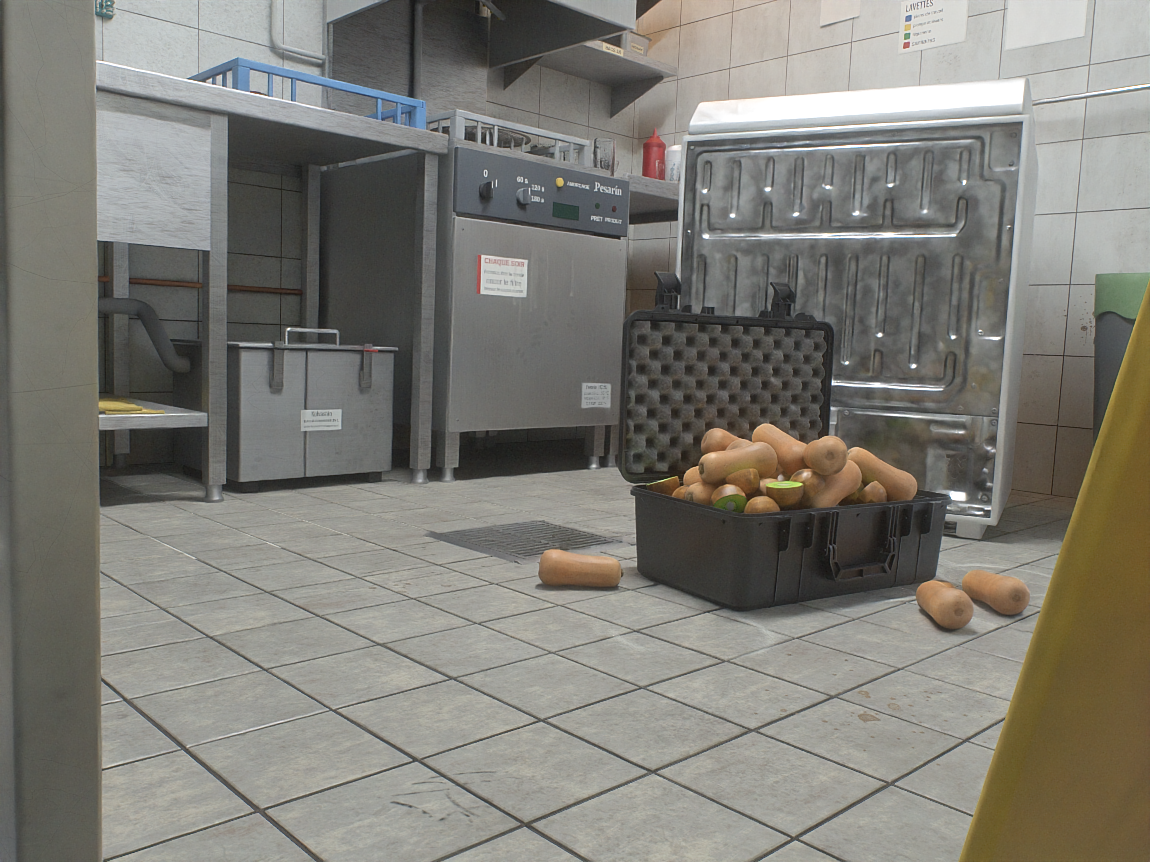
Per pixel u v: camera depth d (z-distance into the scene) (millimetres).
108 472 2522
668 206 3467
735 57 3535
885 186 2095
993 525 2042
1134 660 369
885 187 2095
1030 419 2828
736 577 1427
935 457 2104
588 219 2769
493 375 2592
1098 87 2662
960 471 2100
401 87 3074
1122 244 2634
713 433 1684
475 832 772
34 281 313
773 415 1827
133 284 2623
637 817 806
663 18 3774
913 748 969
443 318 2510
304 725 966
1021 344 2391
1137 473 324
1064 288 2746
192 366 2423
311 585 1501
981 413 2054
